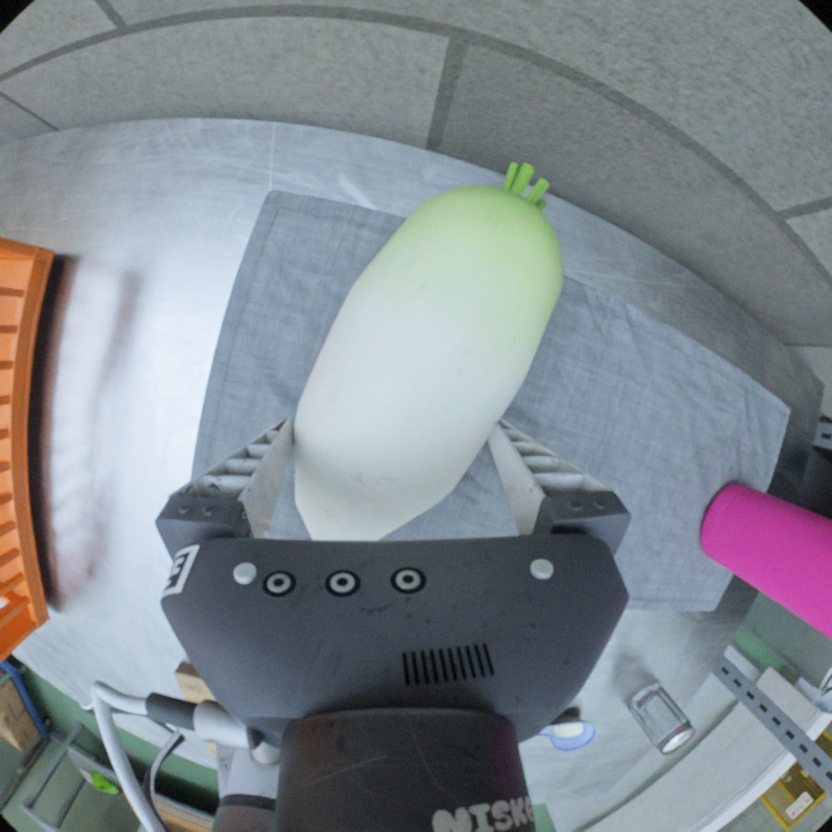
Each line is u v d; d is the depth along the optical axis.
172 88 0.165
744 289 0.236
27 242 0.190
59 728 1.286
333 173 0.213
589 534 0.114
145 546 0.239
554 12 0.083
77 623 0.245
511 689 0.061
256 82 0.169
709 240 0.203
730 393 0.256
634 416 0.251
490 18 0.098
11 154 0.165
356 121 0.212
